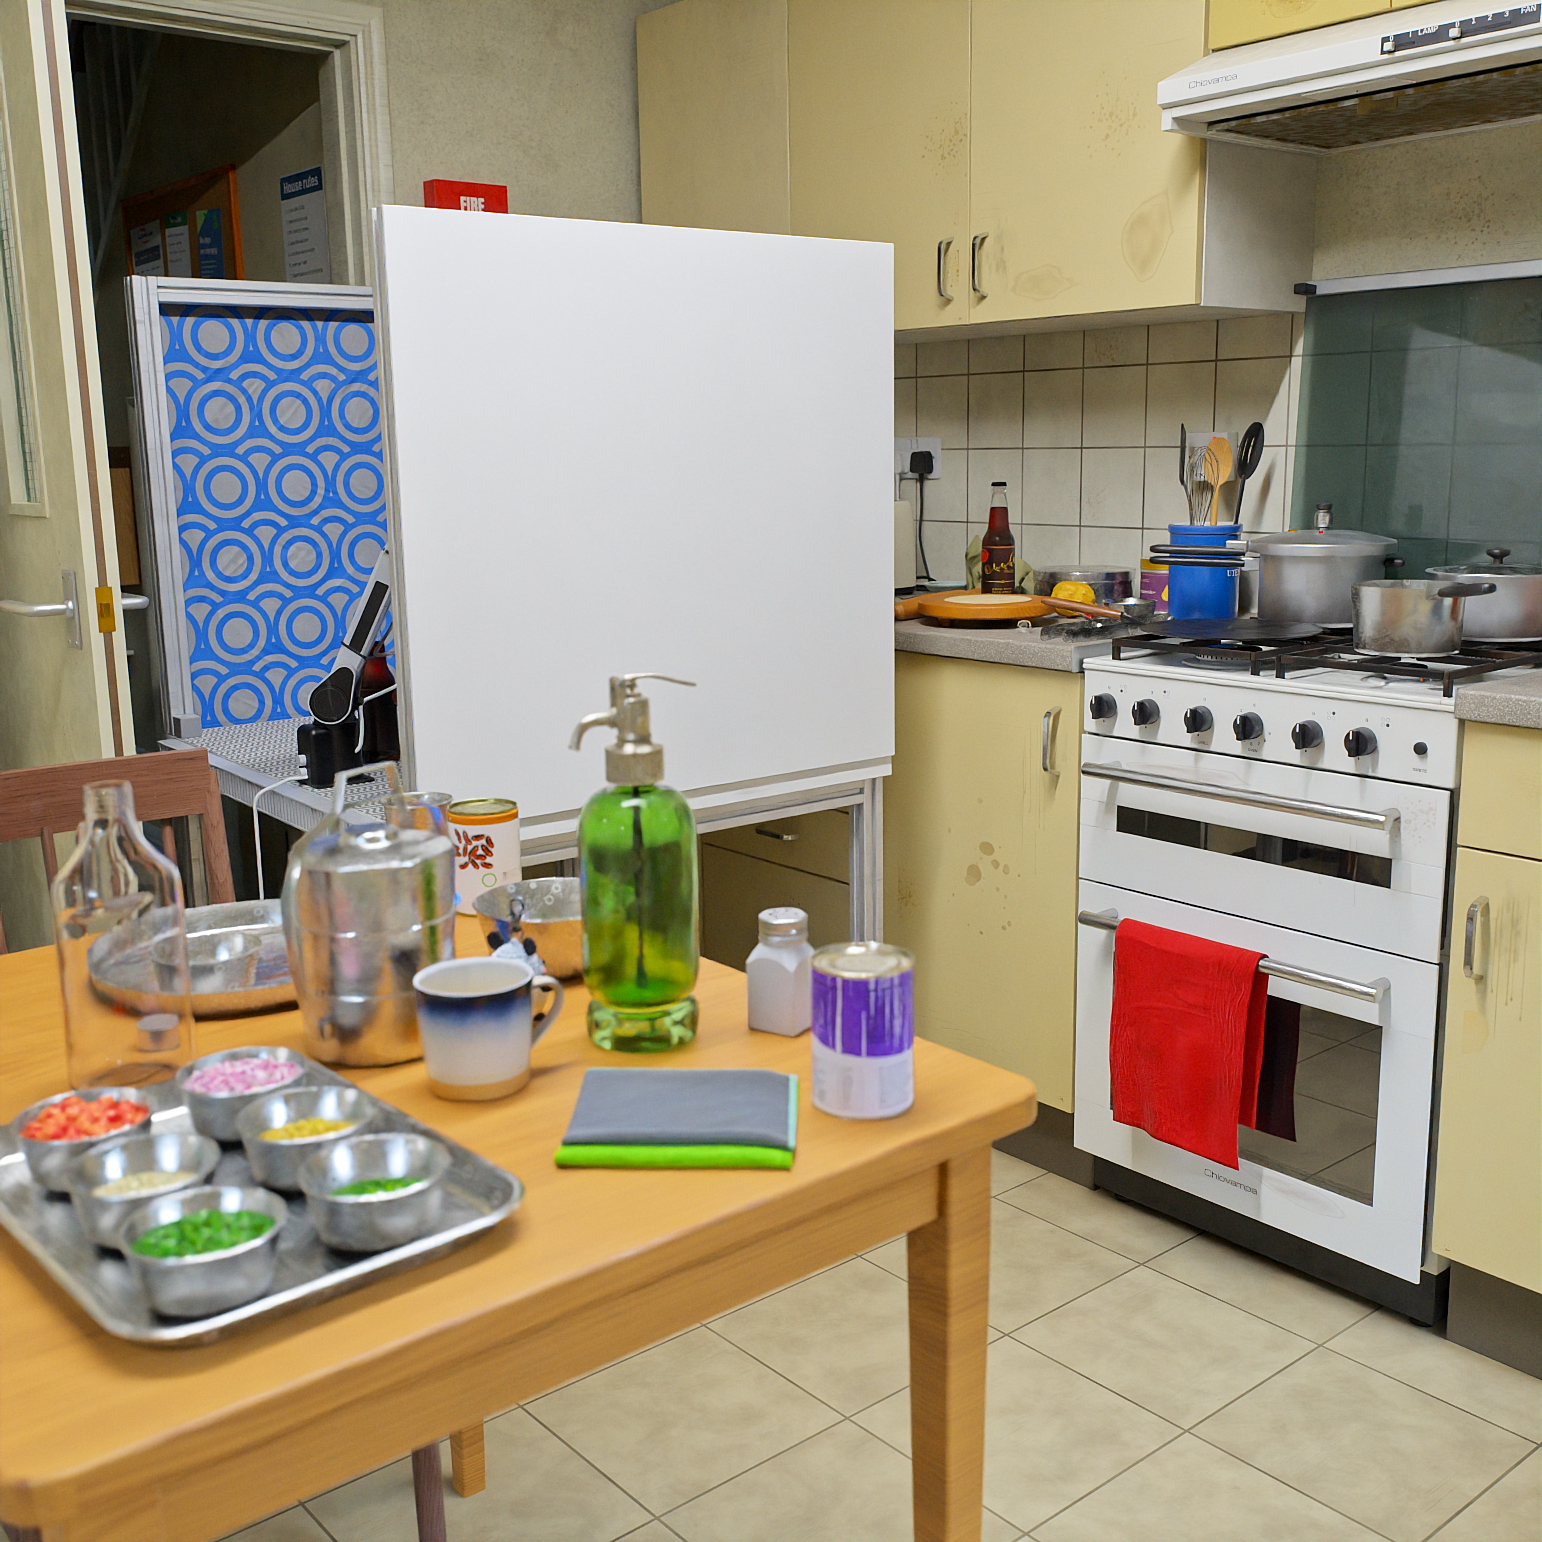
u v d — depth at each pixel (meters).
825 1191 1.095
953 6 2.870
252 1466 0.897
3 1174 1.114
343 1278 0.927
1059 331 3.174
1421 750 2.105
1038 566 3.313
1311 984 2.208
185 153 4.041
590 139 3.589
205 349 2.843
